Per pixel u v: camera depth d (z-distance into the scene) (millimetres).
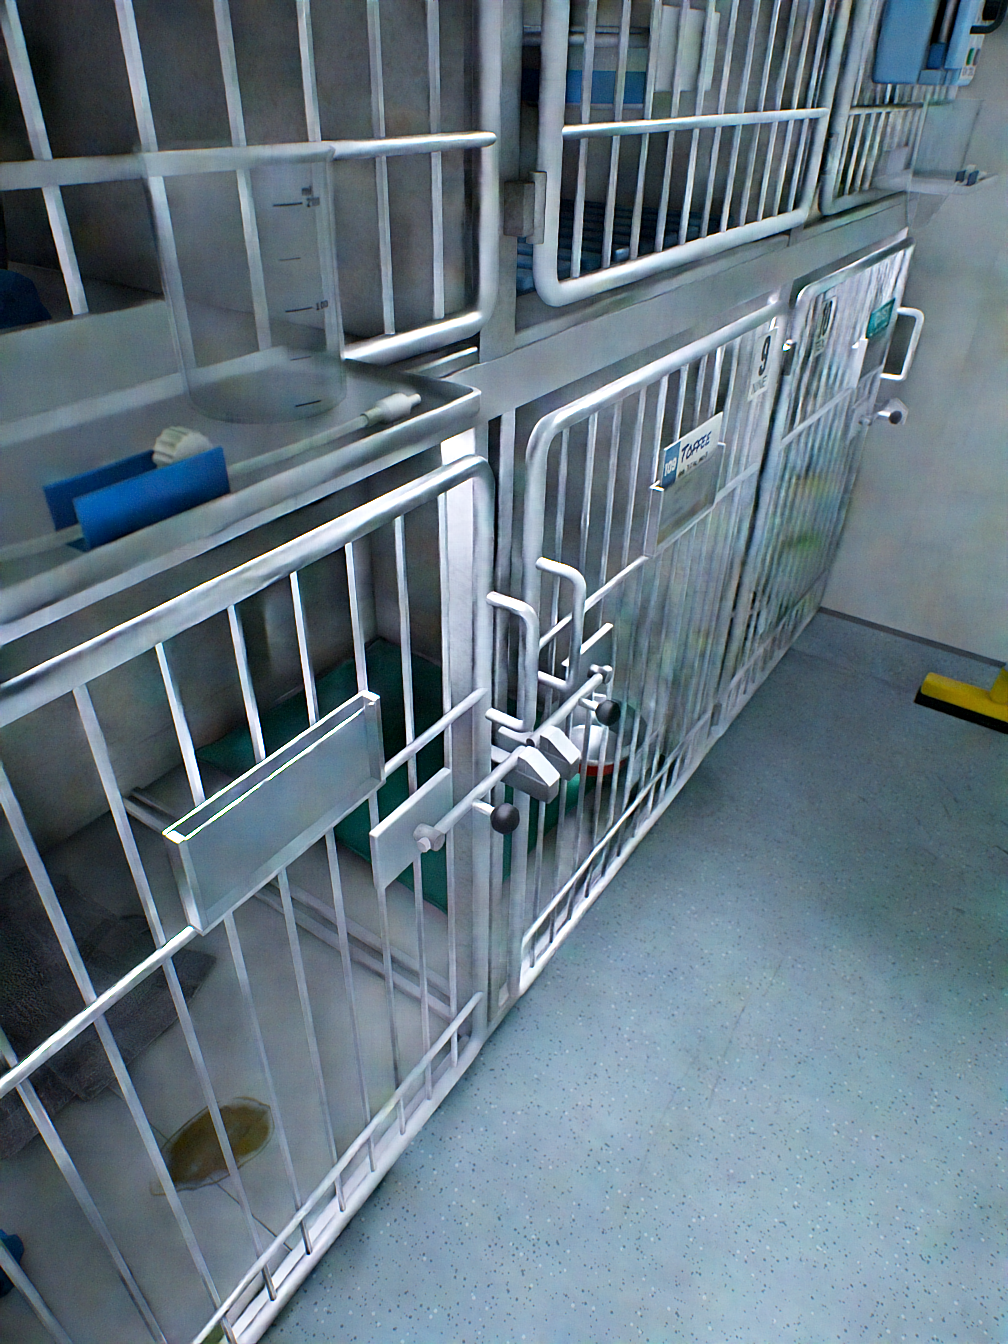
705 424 835
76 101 679
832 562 1813
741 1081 1115
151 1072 984
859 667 1886
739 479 1064
